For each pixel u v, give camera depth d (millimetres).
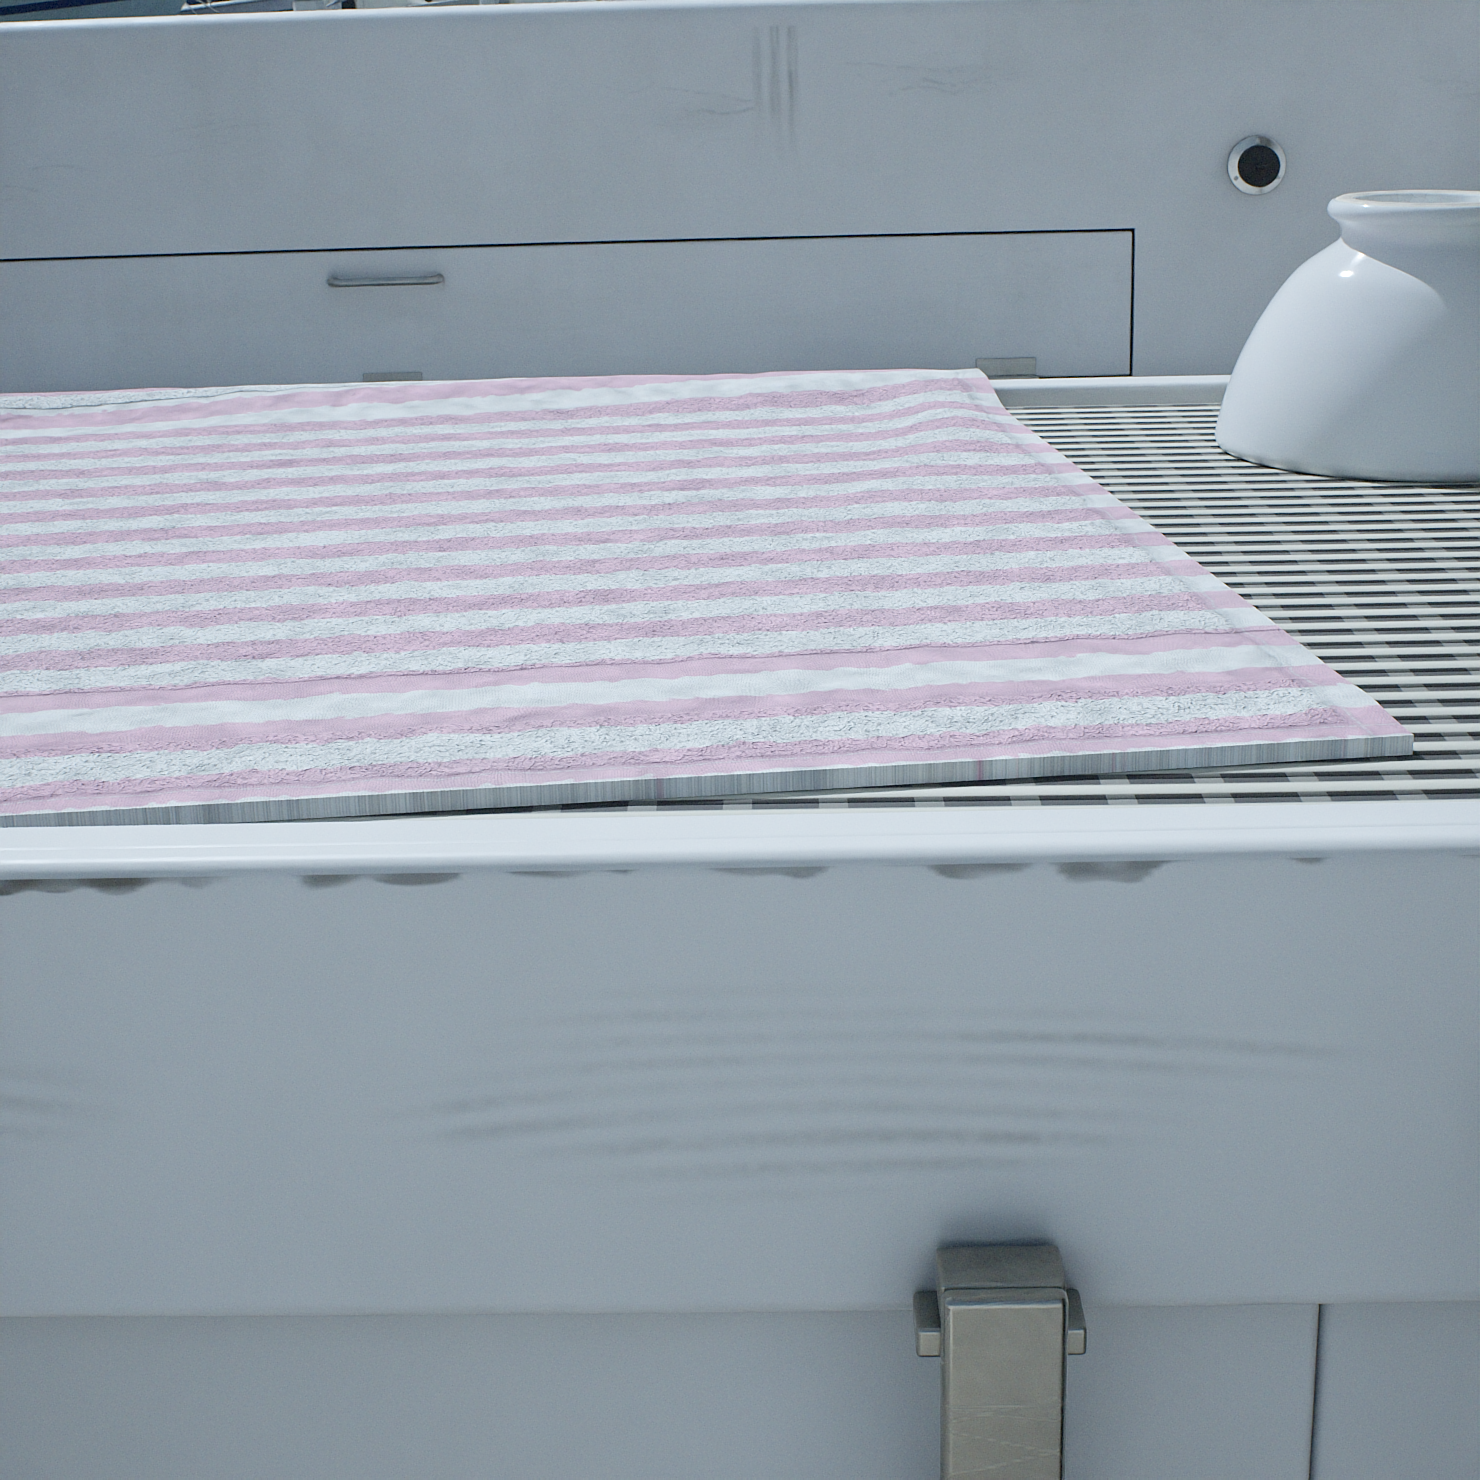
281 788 460
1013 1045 421
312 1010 423
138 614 596
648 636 562
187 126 2231
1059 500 697
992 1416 419
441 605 596
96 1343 464
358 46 2206
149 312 2282
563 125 2223
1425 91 2194
